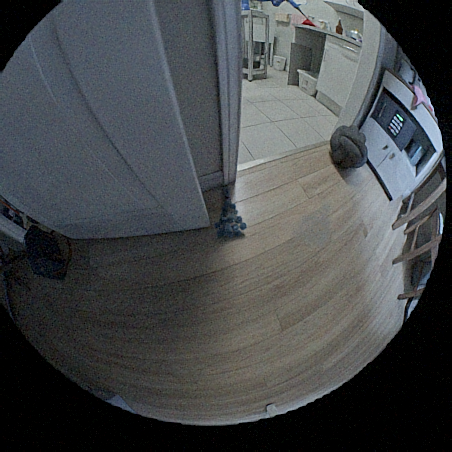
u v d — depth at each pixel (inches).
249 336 14.07
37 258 12.57
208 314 16.96
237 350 12.73
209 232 24.16
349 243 18.82
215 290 19.05
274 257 20.70
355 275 15.02
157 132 7.90
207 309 17.44
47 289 15.74
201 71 11.14
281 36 54.65
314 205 24.30
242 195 27.16
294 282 17.89
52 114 4.36
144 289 19.44
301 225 22.73
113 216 16.61
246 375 8.94
